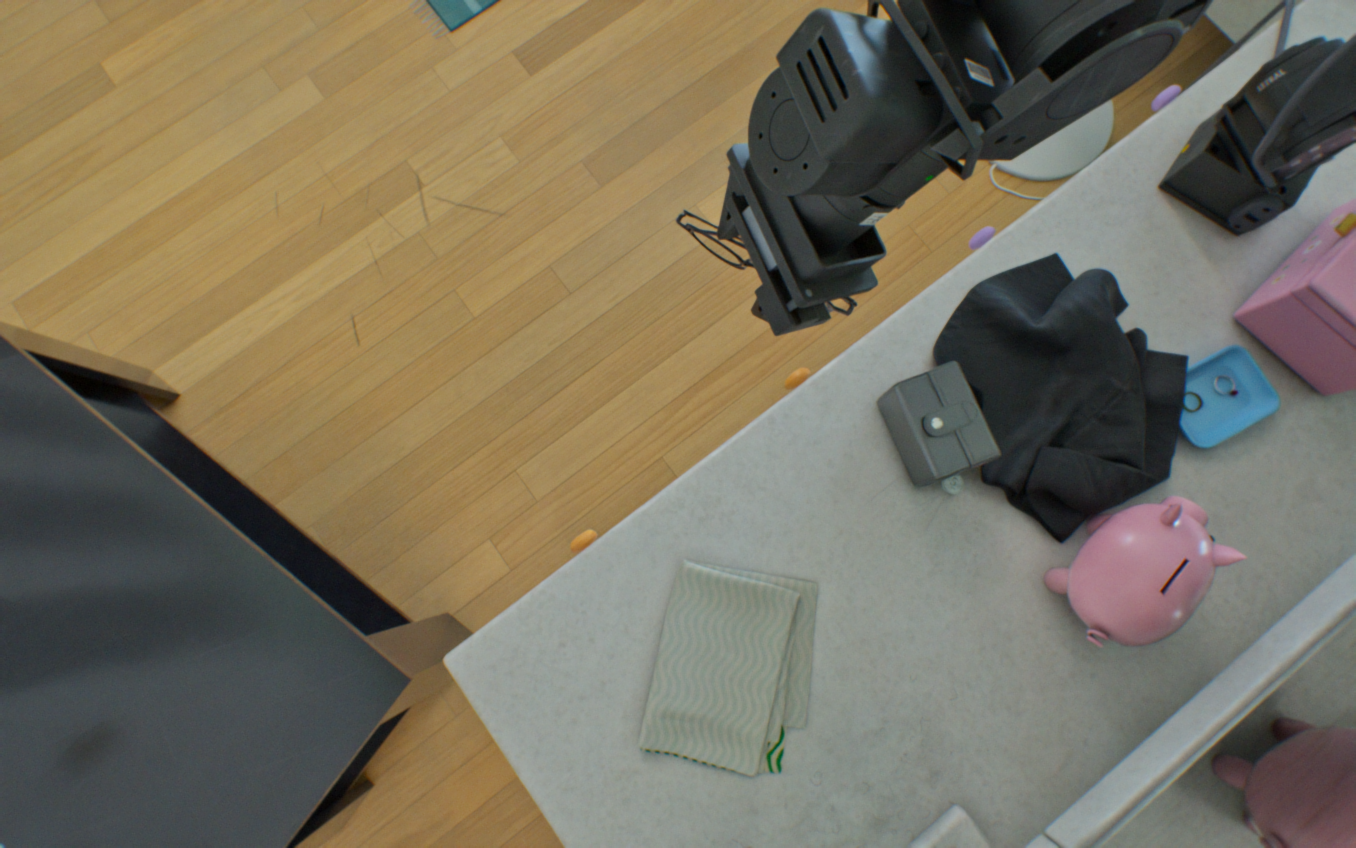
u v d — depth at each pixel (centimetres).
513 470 148.7
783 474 68.3
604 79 166.2
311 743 93.3
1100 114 161.0
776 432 69.1
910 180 35.6
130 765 92.9
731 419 150.5
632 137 163.3
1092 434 67.5
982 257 72.4
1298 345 66.8
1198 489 67.8
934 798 62.8
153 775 92.6
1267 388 68.1
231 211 160.4
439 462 149.2
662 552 67.0
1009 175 160.9
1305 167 63.7
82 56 168.2
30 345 118.9
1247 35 84.7
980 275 72.1
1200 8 28.5
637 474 148.4
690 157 162.2
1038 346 68.8
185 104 165.6
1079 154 159.3
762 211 40.8
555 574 66.8
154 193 161.3
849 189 33.5
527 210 160.0
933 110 30.0
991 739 63.7
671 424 150.4
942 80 29.0
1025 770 63.2
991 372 69.9
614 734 63.9
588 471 148.6
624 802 62.9
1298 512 67.4
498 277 157.0
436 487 148.2
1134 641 57.4
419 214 159.9
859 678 64.7
